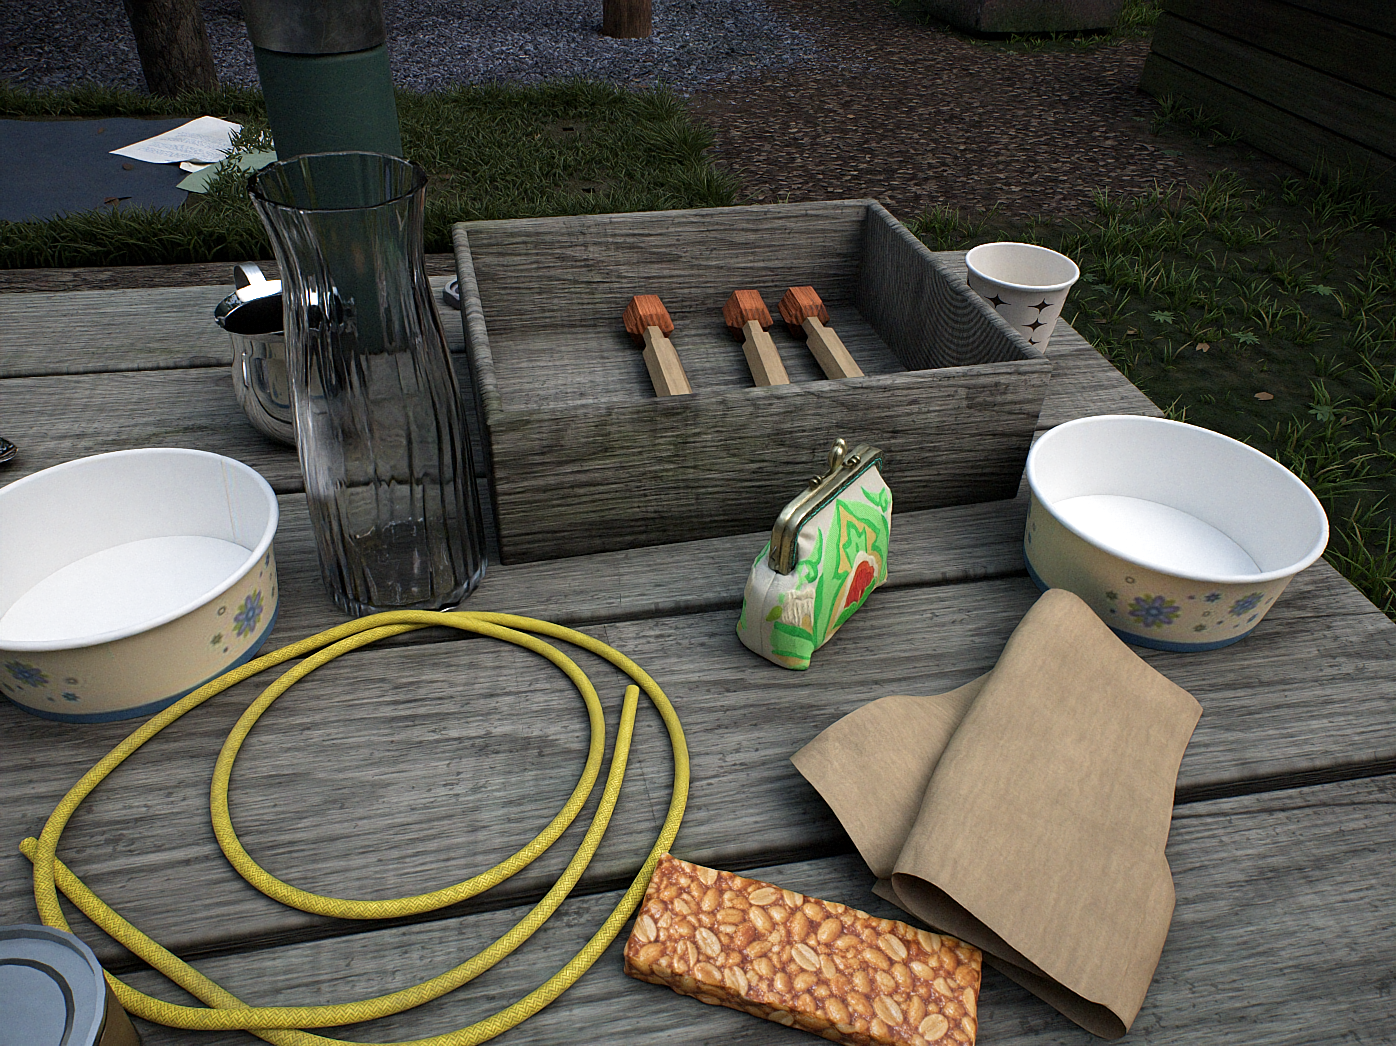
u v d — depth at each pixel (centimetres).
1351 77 318.4
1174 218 303.1
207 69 353.4
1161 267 262.8
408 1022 34.3
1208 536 55.9
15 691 43.0
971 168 333.6
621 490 52.0
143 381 66.5
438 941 36.6
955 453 56.2
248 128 223.4
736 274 73.3
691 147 214.9
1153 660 49.2
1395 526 183.9
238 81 380.7
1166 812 40.4
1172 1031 35.1
